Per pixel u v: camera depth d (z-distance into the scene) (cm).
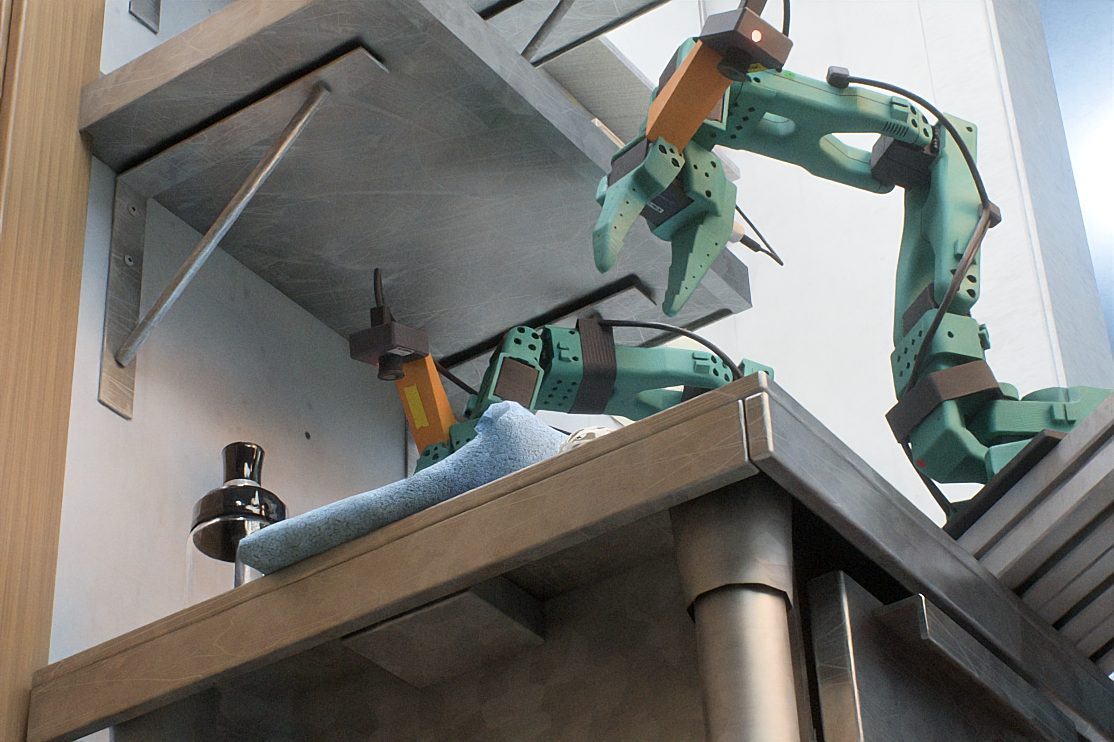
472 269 162.3
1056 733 120.4
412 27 142.5
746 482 107.8
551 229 159.1
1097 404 129.0
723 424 106.0
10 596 128.1
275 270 161.5
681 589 115.5
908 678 113.5
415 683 122.0
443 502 114.1
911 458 128.8
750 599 105.2
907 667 113.9
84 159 147.7
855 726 106.9
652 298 166.0
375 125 149.7
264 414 156.6
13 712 125.2
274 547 117.4
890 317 217.6
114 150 150.6
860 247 223.5
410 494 115.3
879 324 218.0
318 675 125.8
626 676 115.1
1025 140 220.2
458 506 113.3
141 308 149.4
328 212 156.6
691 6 246.1
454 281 163.4
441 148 151.8
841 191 228.1
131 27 159.6
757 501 107.5
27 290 138.5
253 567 118.4
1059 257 215.7
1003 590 122.5
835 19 239.0
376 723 123.3
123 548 139.6
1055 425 127.8
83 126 148.1
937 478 127.4
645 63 230.3
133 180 152.0
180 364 150.8
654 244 160.9
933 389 126.5
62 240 142.9
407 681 121.9
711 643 104.8
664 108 126.9
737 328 227.9
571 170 154.2
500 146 151.9
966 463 126.0
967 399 128.8
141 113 147.8
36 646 128.4
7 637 126.8
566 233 159.5
